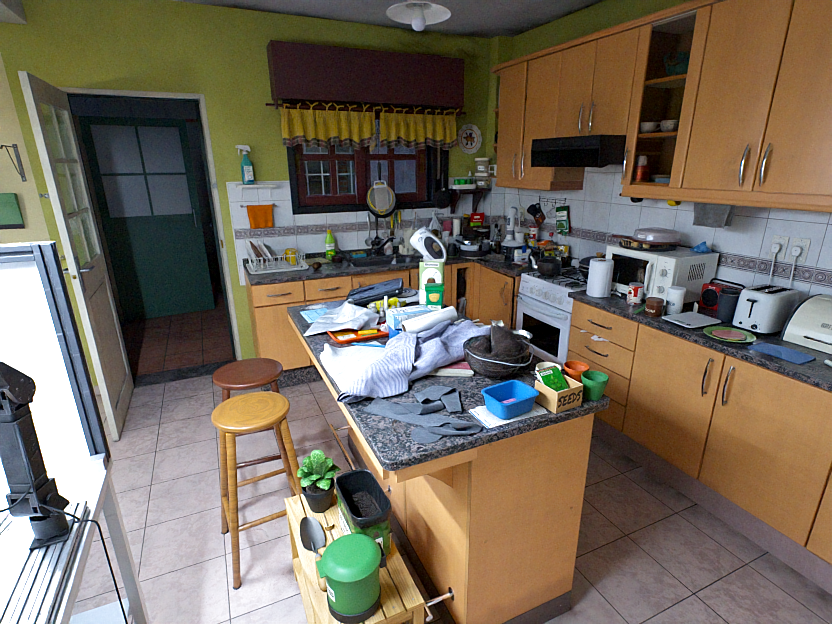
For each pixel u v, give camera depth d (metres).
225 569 1.924
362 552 1.294
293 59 3.126
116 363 3.073
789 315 2.082
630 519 2.182
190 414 3.114
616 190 3.082
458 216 4.220
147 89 3.001
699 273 2.460
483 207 4.304
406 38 3.587
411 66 3.468
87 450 1.370
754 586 1.835
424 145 3.733
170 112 7.670
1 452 0.947
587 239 3.378
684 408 2.198
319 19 3.299
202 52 3.067
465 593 1.477
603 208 3.204
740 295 2.119
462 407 1.396
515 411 1.324
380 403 1.415
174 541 2.068
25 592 0.920
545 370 1.427
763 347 1.929
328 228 3.751
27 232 2.954
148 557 1.985
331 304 2.417
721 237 2.496
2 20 2.602
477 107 4.000
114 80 2.918
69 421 1.327
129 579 1.493
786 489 1.834
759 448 1.907
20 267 1.178
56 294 1.201
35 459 0.982
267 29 3.184
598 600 1.780
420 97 3.564
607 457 2.639
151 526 2.155
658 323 2.231
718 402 2.040
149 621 1.596
